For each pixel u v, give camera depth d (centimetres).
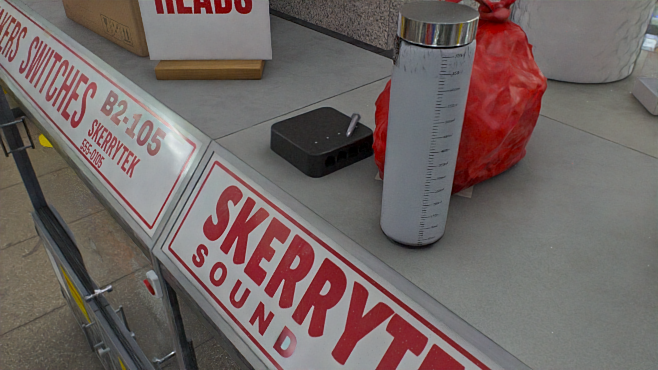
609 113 80.4
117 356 147.0
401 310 49.4
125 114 88.1
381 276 51.6
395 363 48.4
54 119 103.5
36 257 257.6
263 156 69.1
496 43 58.4
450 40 40.8
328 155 64.1
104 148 89.2
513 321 45.7
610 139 73.4
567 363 42.1
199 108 81.1
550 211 59.2
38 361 206.8
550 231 56.2
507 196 61.7
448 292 48.6
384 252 53.2
